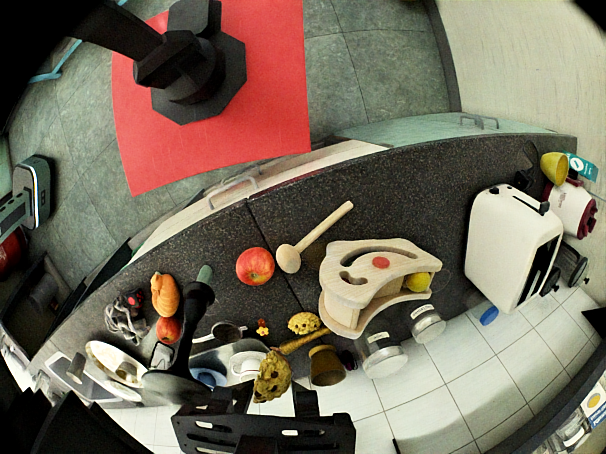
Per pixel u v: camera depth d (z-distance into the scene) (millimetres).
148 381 174
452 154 359
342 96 869
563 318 535
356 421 564
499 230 364
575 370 392
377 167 352
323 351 597
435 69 808
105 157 649
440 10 472
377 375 542
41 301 598
